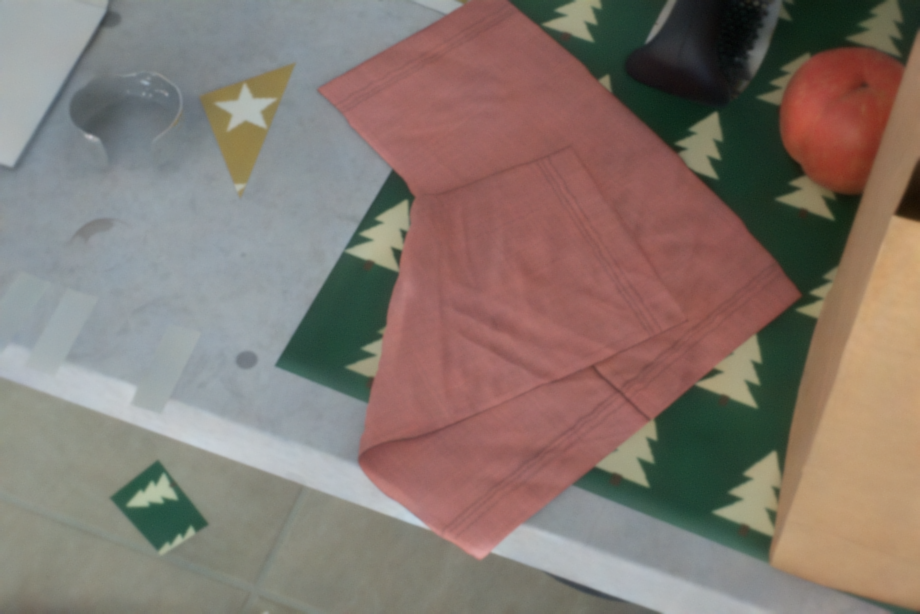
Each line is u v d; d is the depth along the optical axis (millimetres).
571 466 943
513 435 953
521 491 934
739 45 1117
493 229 1027
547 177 1049
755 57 1109
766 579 910
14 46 1102
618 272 1012
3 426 1800
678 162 1061
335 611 1692
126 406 989
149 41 1111
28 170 1052
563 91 1090
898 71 1011
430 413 955
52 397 1820
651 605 942
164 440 1794
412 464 942
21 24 1112
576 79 1096
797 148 1026
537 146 1065
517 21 1122
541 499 932
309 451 950
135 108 1080
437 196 1038
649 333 989
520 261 1015
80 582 1705
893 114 871
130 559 1719
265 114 1079
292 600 1698
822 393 853
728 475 944
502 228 1028
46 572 1710
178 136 1052
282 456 966
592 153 1063
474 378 970
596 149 1065
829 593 907
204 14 1124
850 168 1006
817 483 838
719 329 994
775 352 988
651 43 1037
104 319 993
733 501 935
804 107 1010
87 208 1037
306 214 1037
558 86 1092
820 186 1055
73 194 1042
